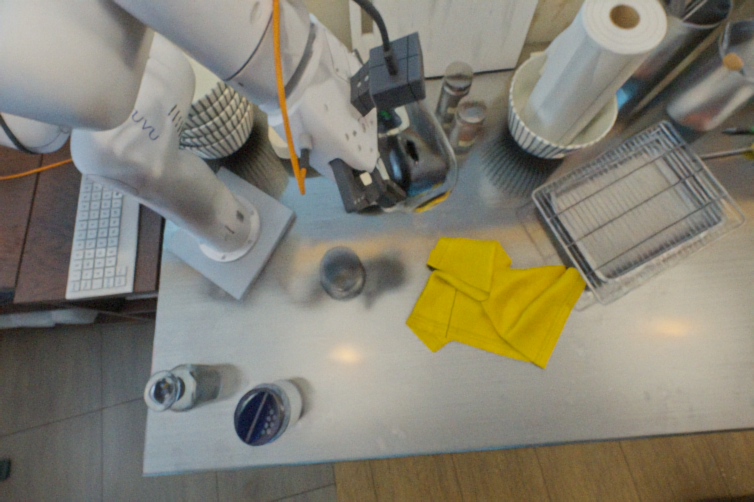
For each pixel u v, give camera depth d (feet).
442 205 2.111
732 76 1.827
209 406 1.872
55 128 1.139
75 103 0.639
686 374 1.795
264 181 2.216
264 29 0.657
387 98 0.845
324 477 4.093
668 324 1.864
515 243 2.025
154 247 2.134
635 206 1.919
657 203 2.042
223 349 1.949
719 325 1.850
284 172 2.226
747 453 3.941
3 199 2.278
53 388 4.525
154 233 2.159
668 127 2.172
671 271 1.937
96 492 4.174
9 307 3.326
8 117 1.041
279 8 0.665
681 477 3.912
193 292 2.045
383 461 4.106
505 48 2.212
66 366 4.592
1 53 0.565
